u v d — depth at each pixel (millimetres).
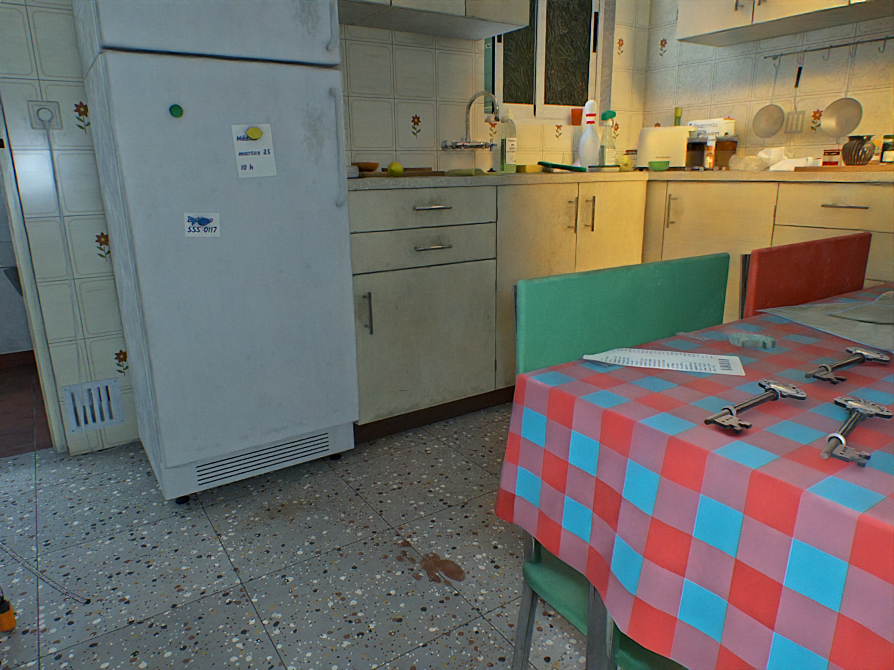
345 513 1712
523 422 551
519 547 1548
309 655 1214
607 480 473
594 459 484
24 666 1197
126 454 2087
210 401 1658
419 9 2081
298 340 1761
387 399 2087
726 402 482
